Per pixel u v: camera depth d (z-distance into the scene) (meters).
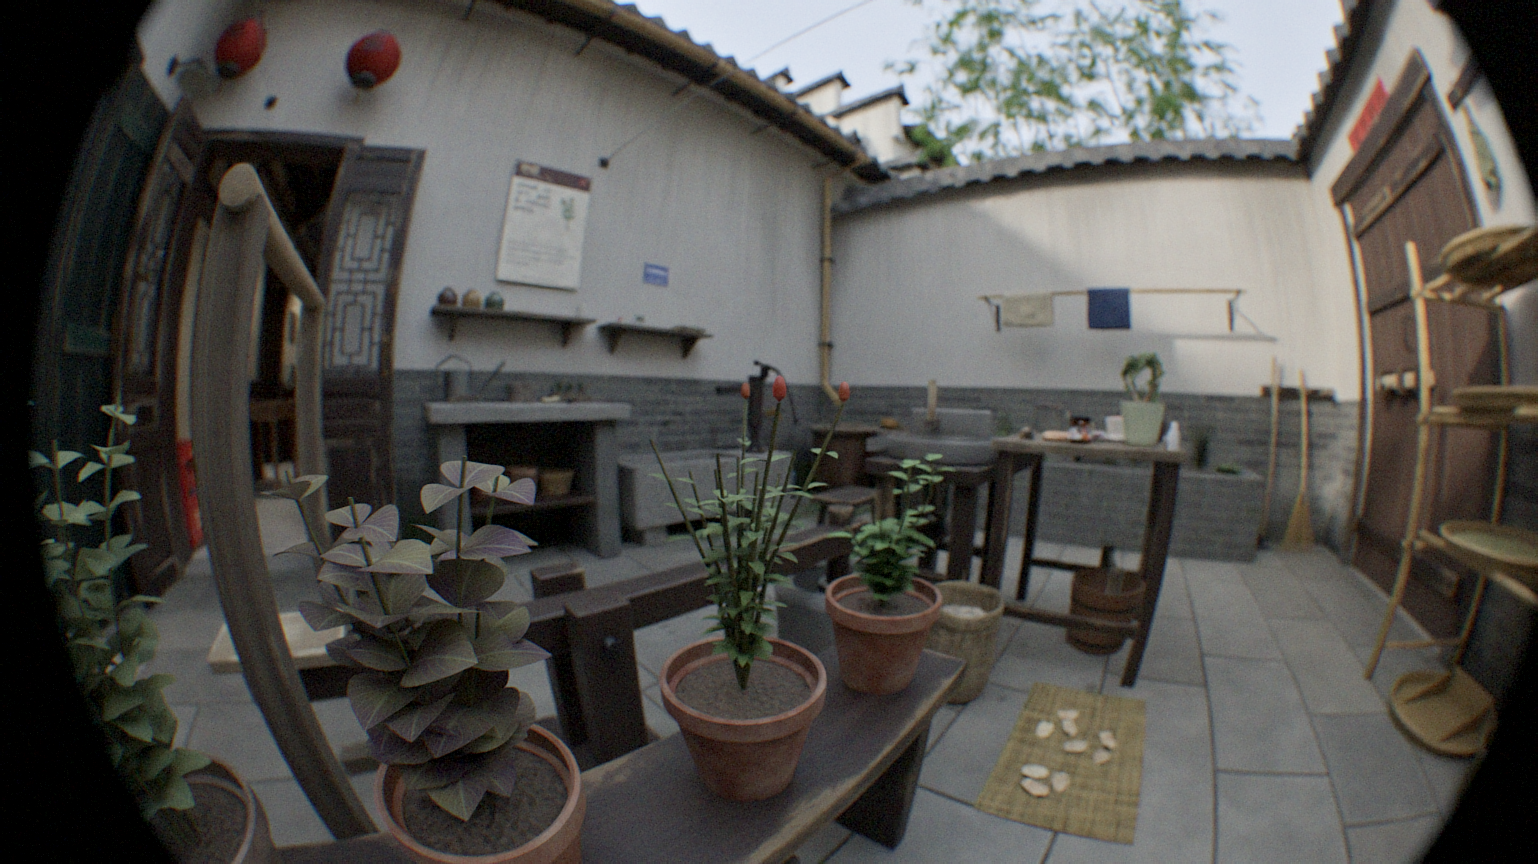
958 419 1.521
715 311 3.240
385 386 1.546
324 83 1.027
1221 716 0.700
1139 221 2.407
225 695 0.381
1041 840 0.536
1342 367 1.445
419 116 1.522
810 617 1.175
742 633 0.416
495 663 0.213
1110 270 2.590
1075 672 1.116
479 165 1.860
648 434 2.871
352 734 0.565
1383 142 0.559
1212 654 0.994
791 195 3.787
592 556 2.144
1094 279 2.673
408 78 1.399
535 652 0.247
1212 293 2.118
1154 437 1.027
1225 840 0.339
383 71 1.138
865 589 0.639
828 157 4.109
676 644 1.384
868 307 3.900
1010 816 0.618
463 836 0.166
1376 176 0.727
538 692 0.995
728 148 3.204
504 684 0.233
